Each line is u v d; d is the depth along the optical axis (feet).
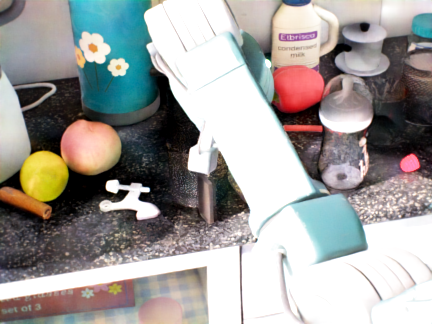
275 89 4.289
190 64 2.426
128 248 3.590
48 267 3.528
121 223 3.728
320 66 4.833
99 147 3.881
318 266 2.029
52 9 4.620
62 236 3.667
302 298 2.061
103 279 3.736
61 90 4.693
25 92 4.686
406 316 1.807
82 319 5.016
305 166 3.972
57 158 3.804
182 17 2.471
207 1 2.468
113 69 4.180
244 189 2.243
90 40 4.111
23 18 4.614
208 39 2.482
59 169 3.778
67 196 3.899
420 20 4.616
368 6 5.020
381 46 4.709
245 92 2.340
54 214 3.793
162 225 3.709
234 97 2.343
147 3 4.126
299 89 4.291
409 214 3.790
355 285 1.949
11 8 3.749
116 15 4.024
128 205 3.803
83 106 4.435
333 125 3.663
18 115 3.959
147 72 4.289
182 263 3.781
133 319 5.004
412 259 2.071
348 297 1.930
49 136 4.316
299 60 4.629
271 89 2.913
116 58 4.149
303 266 2.123
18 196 3.795
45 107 4.550
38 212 3.744
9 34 4.648
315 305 2.017
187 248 3.629
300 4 4.458
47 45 4.731
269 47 5.034
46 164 3.752
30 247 3.613
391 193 3.850
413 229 3.961
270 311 4.060
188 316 5.011
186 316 5.012
